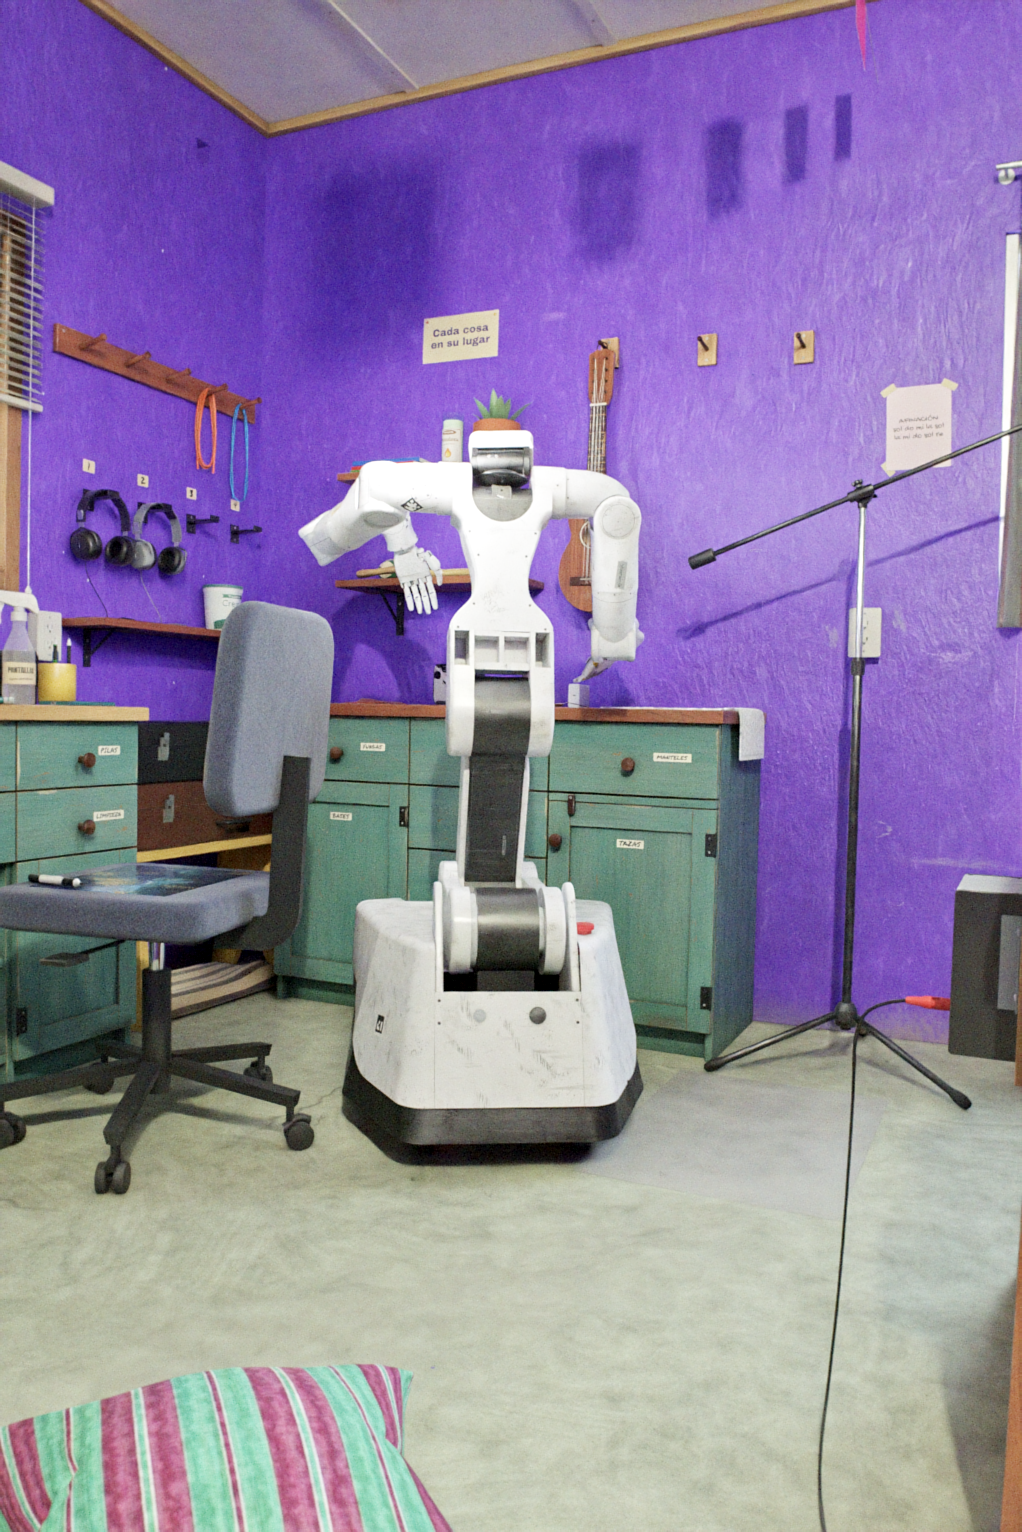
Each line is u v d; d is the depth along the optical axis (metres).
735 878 2.758
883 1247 1.703
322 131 3.489
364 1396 1.015
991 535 2.729
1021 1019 1.061
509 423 3.104
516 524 2.244
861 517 2.526
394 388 3.405
